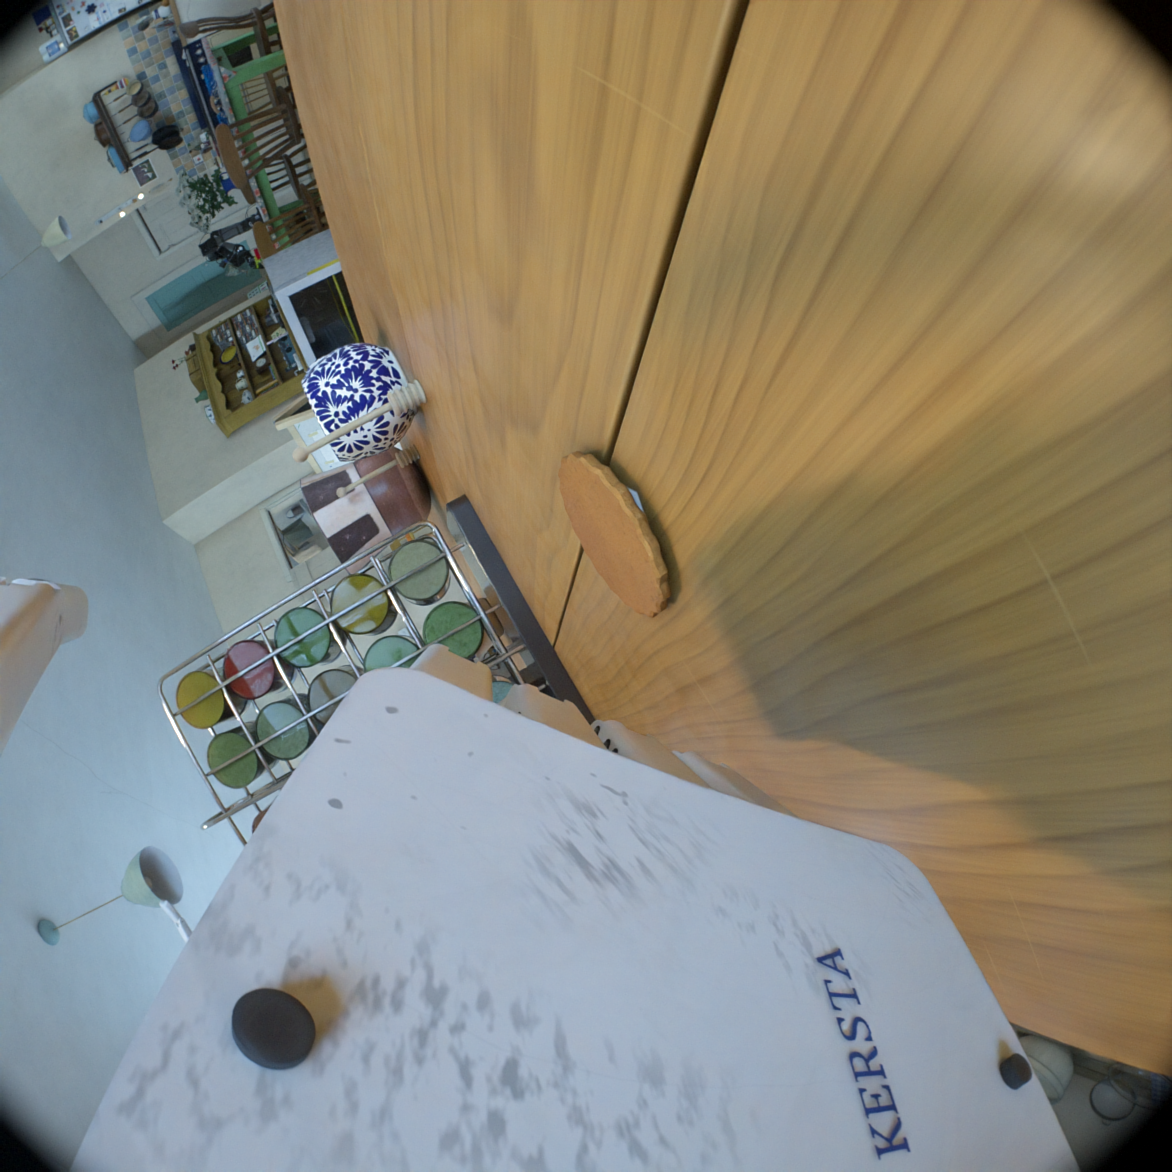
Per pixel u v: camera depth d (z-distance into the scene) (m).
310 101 0.250
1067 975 0.065
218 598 4.984
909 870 0.061
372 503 0.672
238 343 4.983
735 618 0.145
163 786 2.613
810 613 0.112
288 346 4.595
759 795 0.097
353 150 0.226
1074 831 0.060
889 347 0.062
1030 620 0.060
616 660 0.290
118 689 2.638
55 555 2.453
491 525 0.426
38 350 2.741
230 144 1.862
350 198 0.290
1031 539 0.055
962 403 0.056
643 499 0.159
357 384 0.413
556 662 0.466
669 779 0.059
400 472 0.681
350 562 0.455
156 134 2.839
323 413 0.414
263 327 5.166
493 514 0.393
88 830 1.752
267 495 5.302
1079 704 0.055
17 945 0.949
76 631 0.081
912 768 0.100
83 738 2.072
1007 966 0.086
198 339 4.802
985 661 0.071
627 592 0.192
